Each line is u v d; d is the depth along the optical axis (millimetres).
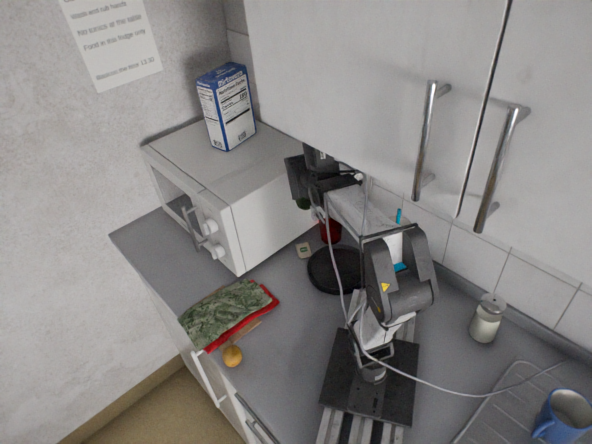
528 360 953
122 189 1358
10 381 1407
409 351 942
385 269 575
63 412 1634
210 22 1298
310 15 591
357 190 721
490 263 998
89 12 1060
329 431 837
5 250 1195
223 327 1056
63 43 1055
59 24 1031
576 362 941
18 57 1005
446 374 943
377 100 578
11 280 1248
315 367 979
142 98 1262
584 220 444
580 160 416
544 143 434
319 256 1225
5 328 1306
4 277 1229
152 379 1905
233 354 973
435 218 1060
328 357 996
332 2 550
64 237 1299
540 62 398
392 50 517
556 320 937
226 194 1065
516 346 982
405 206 1122
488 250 982
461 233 1019
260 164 1158
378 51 534
